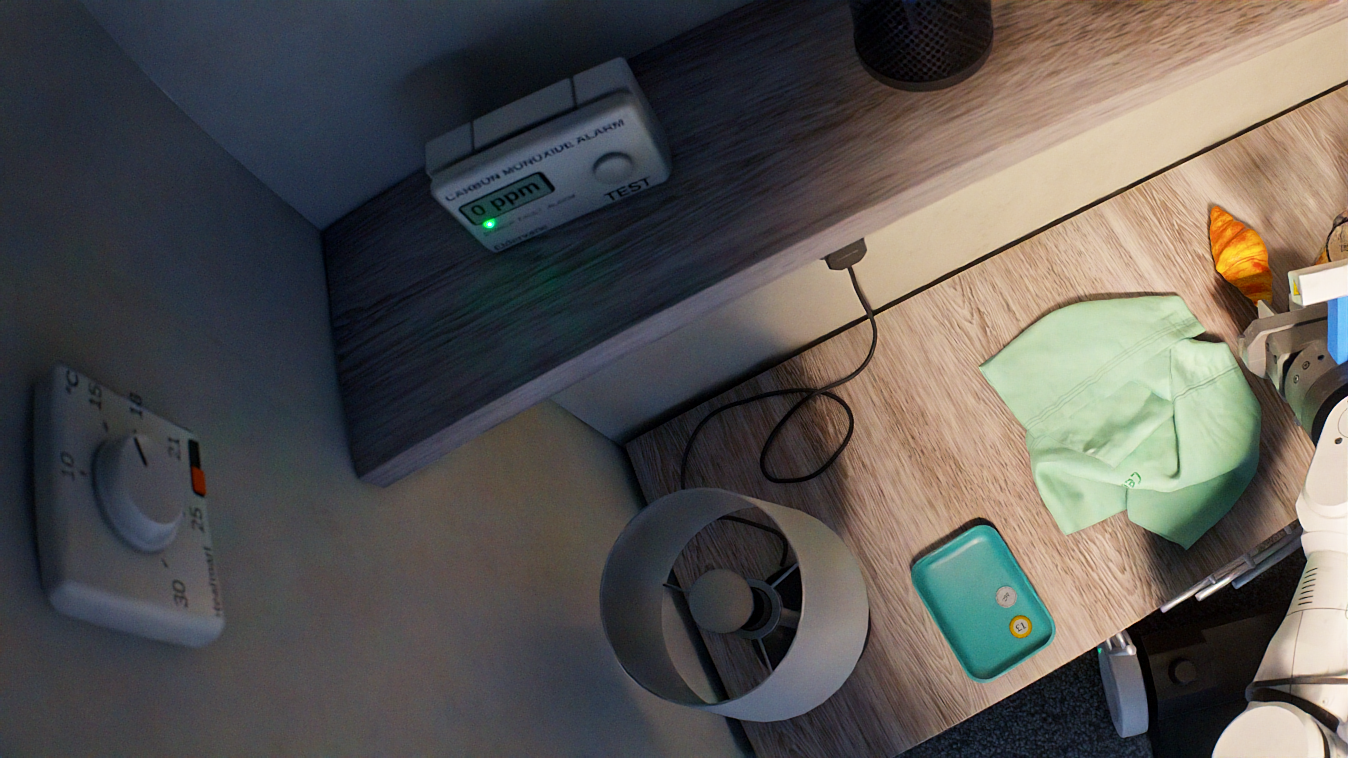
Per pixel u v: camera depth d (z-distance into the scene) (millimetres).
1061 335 898
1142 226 969
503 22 402
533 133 367
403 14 359
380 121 402
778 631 776
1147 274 944
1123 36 472
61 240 190
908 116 450
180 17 268
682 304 410
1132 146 931
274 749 220
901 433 875
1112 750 1467
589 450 790
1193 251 956
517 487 580
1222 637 1369
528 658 465
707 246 420
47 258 179
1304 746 435
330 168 403
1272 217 973
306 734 243
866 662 783
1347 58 1019
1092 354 886
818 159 440
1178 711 1328
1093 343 886
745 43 474
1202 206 979
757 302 804
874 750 749
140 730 154
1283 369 721
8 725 83
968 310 929
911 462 863
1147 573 814
